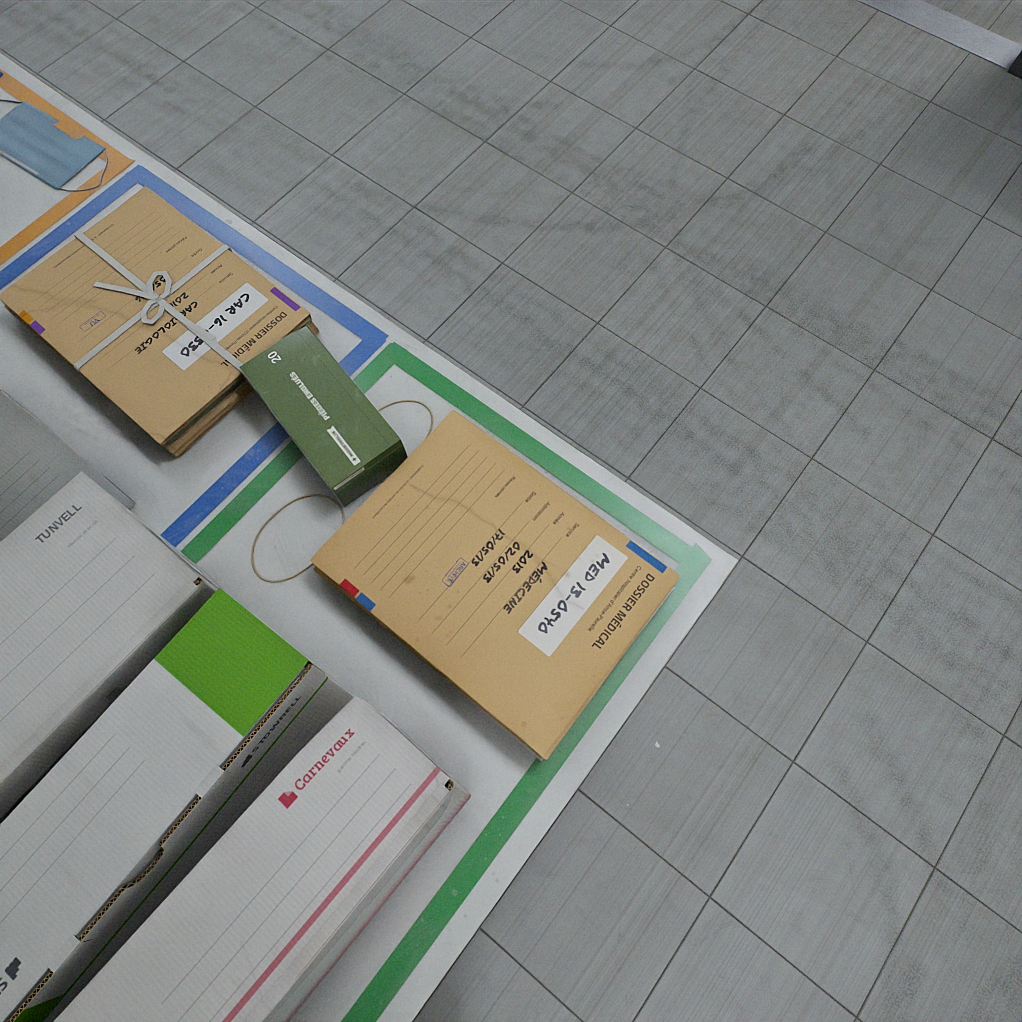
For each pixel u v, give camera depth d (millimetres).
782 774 1479
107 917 506
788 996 1337
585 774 772
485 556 816
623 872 1414
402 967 707
